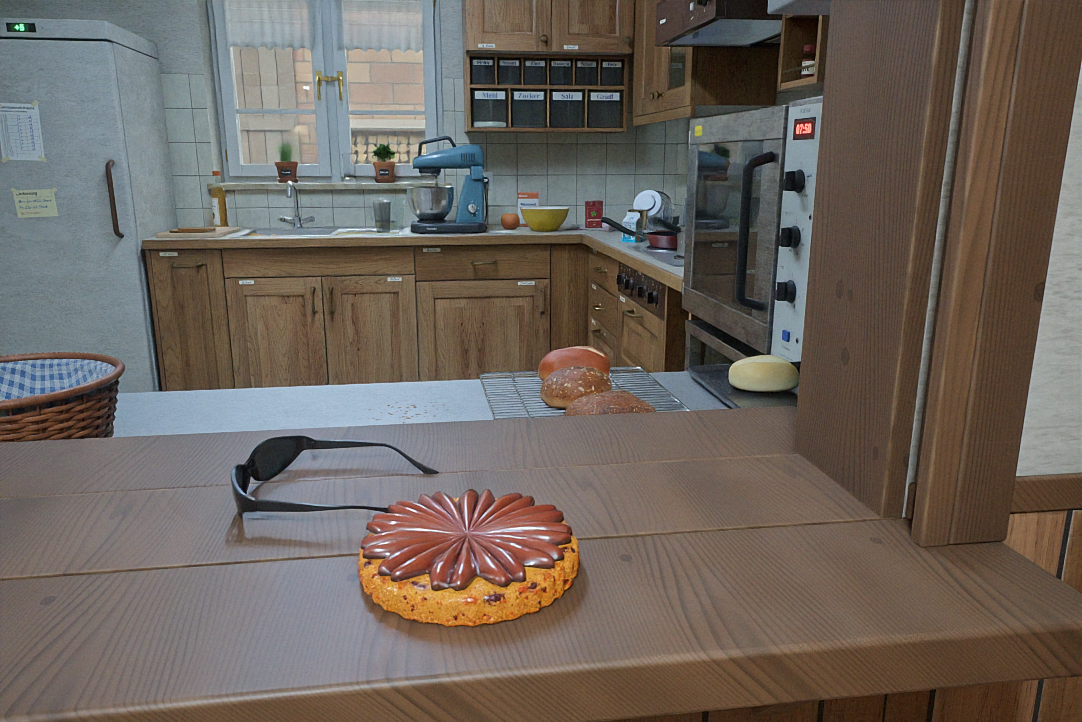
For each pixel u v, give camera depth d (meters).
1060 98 0.502
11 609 0.494
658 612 0.488
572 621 0.479
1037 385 0.608
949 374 0.539
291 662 0.441
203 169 3.778
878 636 0.465
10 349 3.250
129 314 3.280
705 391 1.240
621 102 3.779
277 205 3.864
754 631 0.469
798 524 0.608
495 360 3.602
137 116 3.308
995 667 0.477
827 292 0.688
